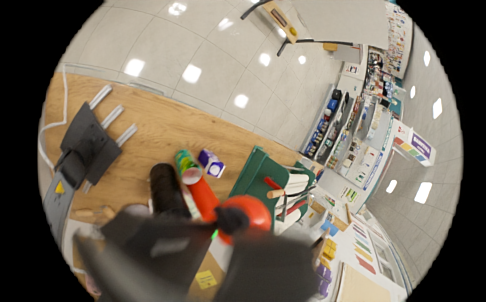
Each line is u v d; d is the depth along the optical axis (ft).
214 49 2.878
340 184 8.933
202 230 0.269
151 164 1.026
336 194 9.007
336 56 6.382
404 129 4.691
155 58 1.978
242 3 2.020
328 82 8.736
